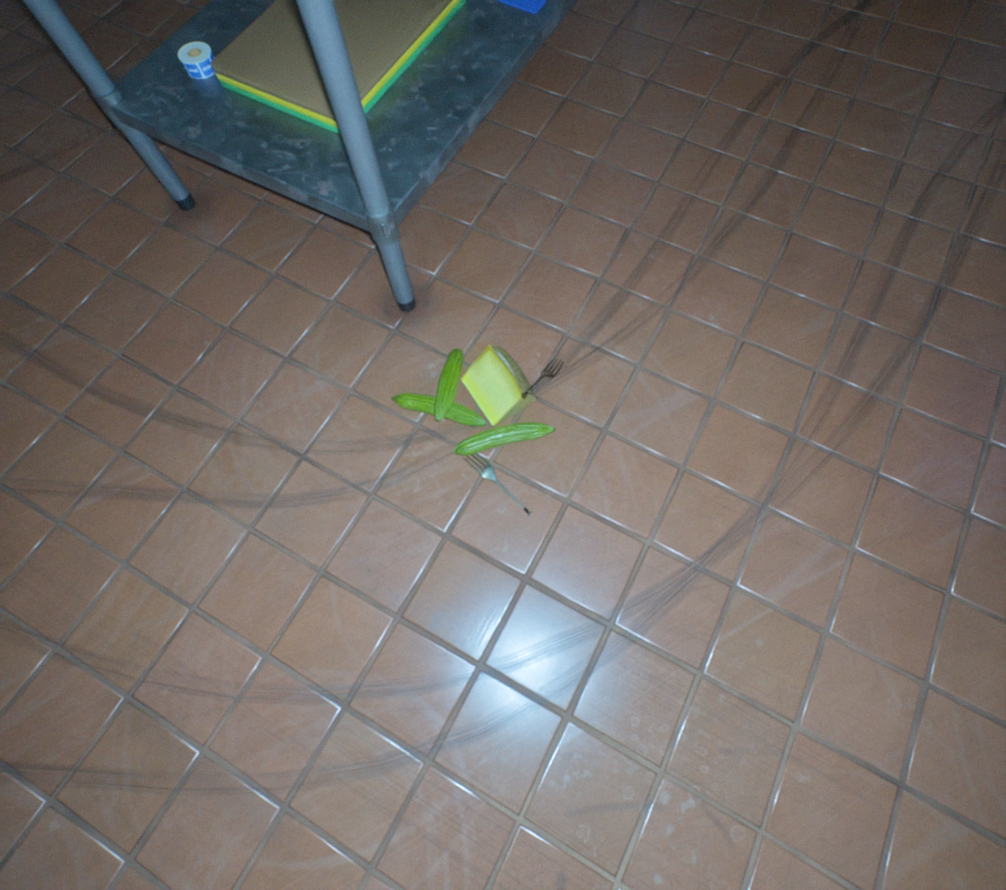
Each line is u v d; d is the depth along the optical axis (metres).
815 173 1.273
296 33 1.035
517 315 1.142
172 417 1.071
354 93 0.715
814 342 1.105
